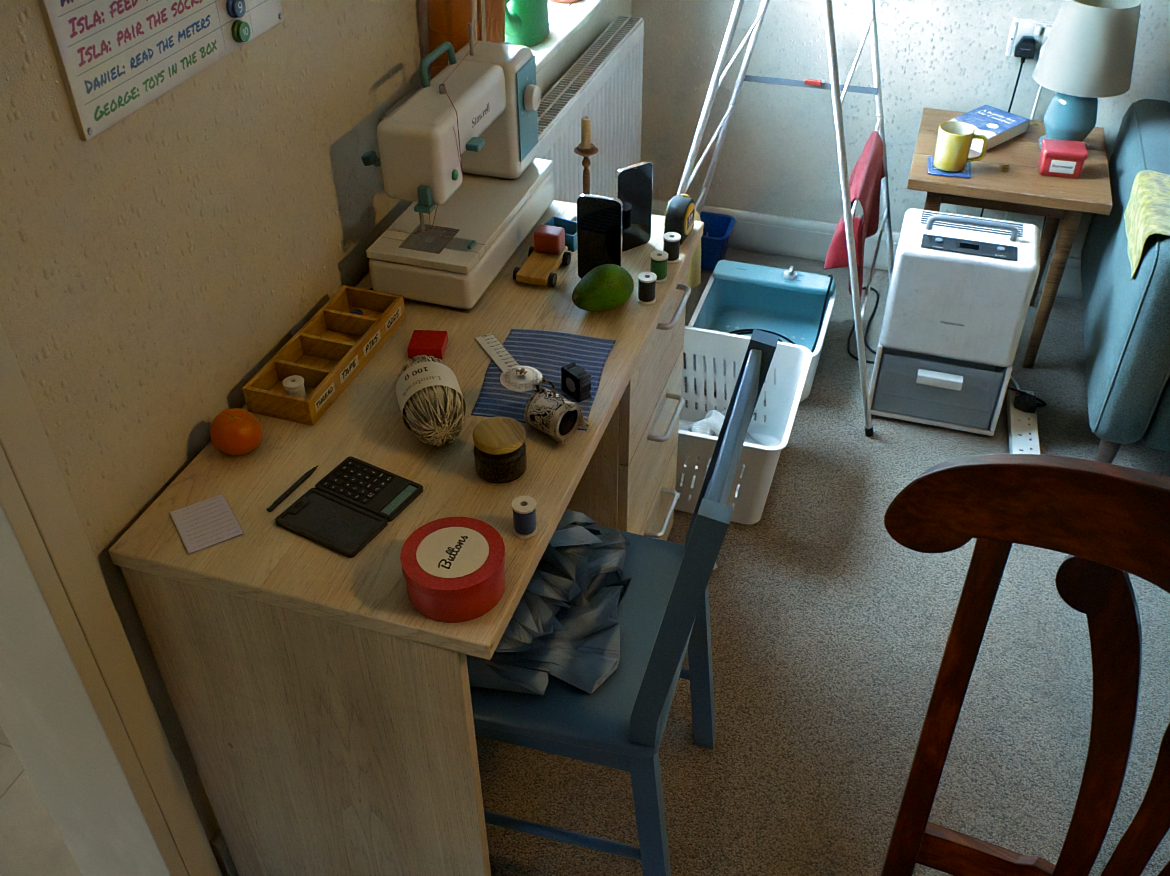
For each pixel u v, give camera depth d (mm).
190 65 1277
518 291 1730
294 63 1495
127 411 1297
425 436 1382
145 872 1573
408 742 1340
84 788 1464
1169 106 2661
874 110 2977
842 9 2846
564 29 2386
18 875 1756
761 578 2260
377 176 1785
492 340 1616
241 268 1466
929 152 2692
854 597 2217
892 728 1969
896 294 2456
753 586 2242
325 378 1479
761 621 2168
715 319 2970
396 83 1787
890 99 2946
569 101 2359
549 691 1478
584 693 1475
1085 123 2612
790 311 2969
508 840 1800
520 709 1455
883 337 2534
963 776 1891
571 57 2605
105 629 1309
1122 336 2270
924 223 2468
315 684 1326
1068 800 1853
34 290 1121
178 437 1402
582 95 2416
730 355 2538
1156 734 1956
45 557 1188
